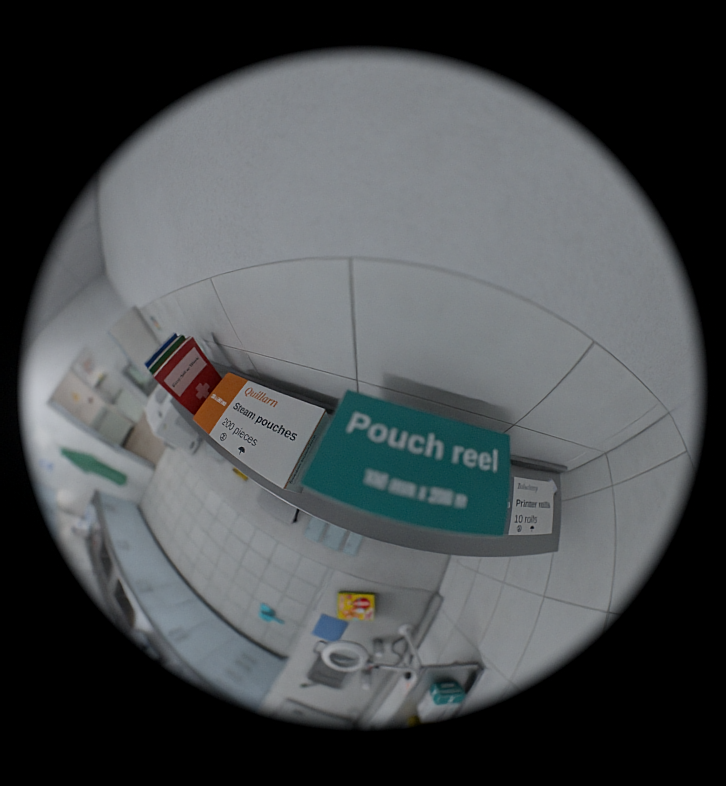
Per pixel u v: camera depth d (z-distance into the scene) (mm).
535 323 122
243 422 314
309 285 193
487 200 65
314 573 1126
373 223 117
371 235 127
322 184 92
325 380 345
